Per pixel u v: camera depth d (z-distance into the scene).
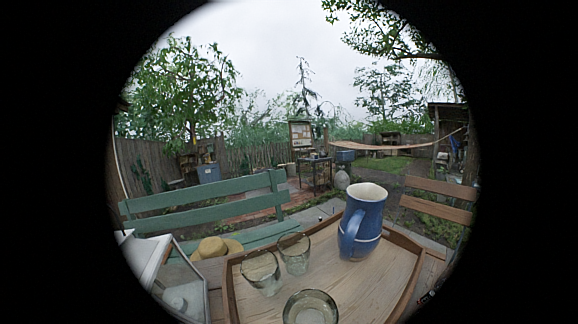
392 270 0.154
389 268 0.162
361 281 0.159
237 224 1.485
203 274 0.186
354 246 0.191
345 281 0.170
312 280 0.189
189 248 0.514
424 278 0.100
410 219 1.012
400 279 0.126
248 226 1.446
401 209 1.264
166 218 0.489
